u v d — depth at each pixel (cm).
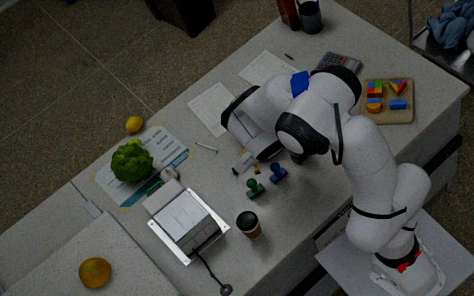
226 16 351.0
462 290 248.4
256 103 139.1
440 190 267.1
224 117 162.7
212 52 338.1
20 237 205.2
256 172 189.1
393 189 136.8
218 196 201.5
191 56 339.0
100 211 166.4
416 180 145.8
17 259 200.9
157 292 147.4
